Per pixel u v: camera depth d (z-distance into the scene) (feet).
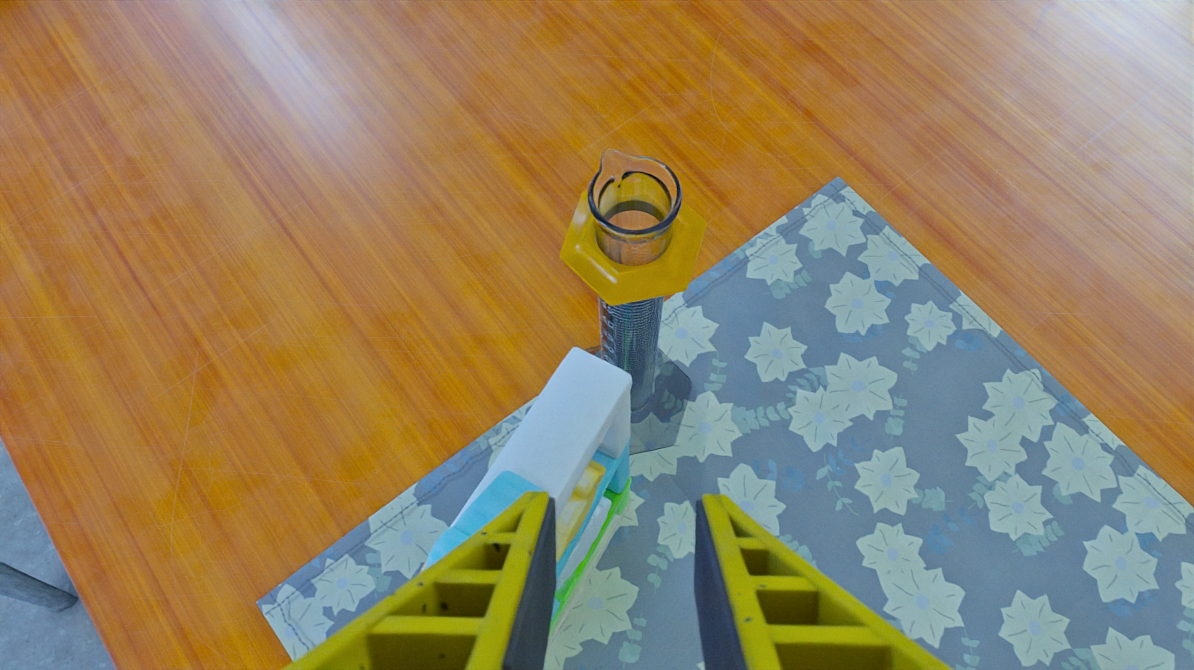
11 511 3.897
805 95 1.646
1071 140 1.586
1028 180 1.554
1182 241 1.495
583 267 0.875
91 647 3.649
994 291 1.468
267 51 1.734
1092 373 1.403
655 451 1.370
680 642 1.256
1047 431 1.364
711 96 1.653
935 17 1.713
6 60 1.747
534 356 1.448
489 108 1.658
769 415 1.390
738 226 1.536
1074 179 1.552
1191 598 1.257
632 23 1.732
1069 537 1.297
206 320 1.495
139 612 1.300
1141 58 1.656
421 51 1.721
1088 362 1.411
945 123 1.610
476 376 1.436
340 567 1.315
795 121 1.623
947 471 1.344
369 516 1.348
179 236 1.565
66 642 3.660
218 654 1.272
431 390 1.429
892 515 1.319
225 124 1.664
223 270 1.534
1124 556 1.282
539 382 1.428
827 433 1.375
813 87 1.653
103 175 1.625
